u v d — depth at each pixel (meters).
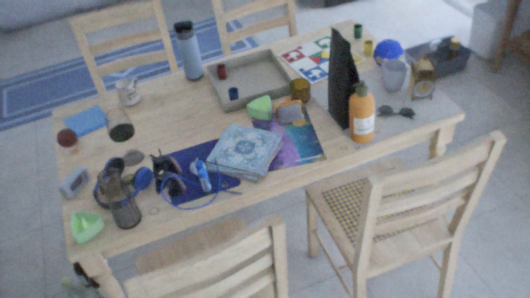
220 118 1.813
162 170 1.645
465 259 2.108
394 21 3.612
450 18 3.553
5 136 3.133
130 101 1.909
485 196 2.343
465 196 1.492
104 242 1.448
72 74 3.580
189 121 1.821
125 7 2.152
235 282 1.267
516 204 2.288
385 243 1.679
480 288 2.003
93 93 3.366
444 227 1.699
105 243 1.444
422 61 1.671
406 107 1.707
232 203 1.532
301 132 1.703
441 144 1.774
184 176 1.607
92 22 2.148
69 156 1.754
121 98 1.906
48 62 3.760
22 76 3.641
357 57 1.992
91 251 1.438
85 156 1.744
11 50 3.972
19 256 2.404
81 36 2.156
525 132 2.623
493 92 2.894
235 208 1.614
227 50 2.381
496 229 2.201
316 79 1.914
